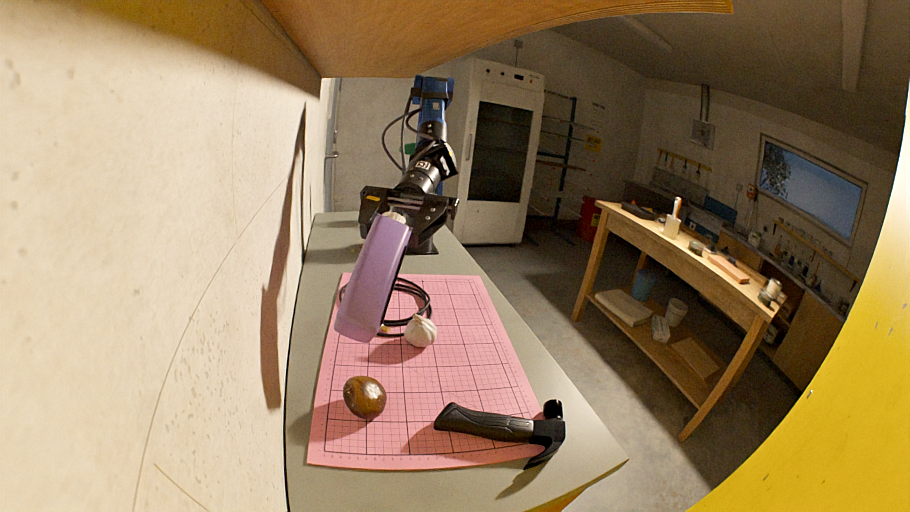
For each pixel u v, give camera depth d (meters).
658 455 1.123
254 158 0.276
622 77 3.290
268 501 0.177
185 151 0.120
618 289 2.134
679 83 2.820
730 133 2.272
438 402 0.394
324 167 1.348
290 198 0.528
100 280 0.050
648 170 3.817
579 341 2.011
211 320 0.170
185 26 0.068
